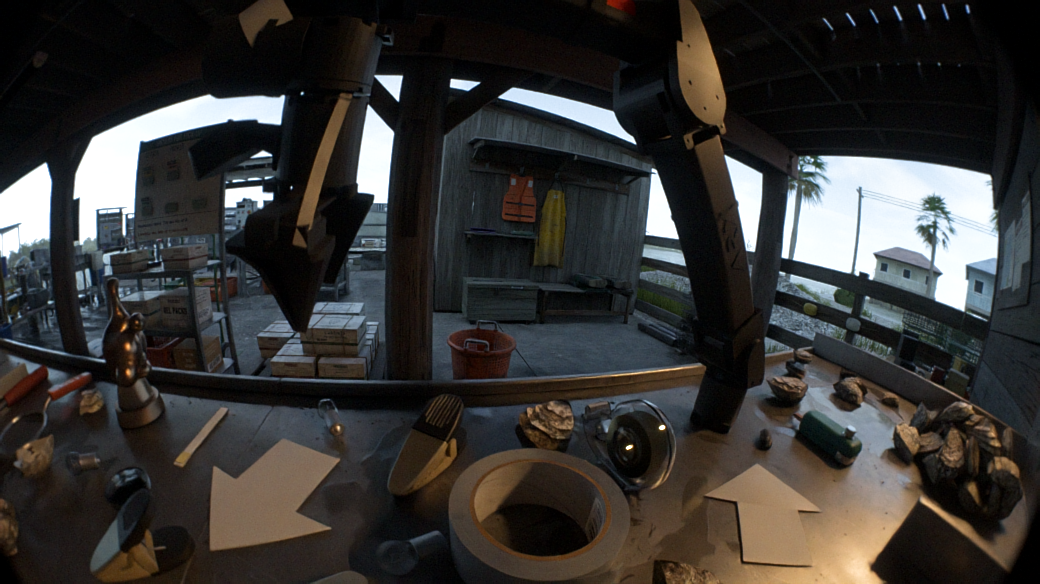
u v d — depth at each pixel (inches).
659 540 7.33
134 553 2.39
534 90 64.97
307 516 6.93
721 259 9.73
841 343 21.57
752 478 9.32
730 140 70.23
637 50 7.63
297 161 5.98
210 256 138.92
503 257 156.74
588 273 171.06
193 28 27.82
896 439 8.50
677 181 9.46
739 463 10.42
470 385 14.94
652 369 18.03
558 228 156.70
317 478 8.39
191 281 48.48
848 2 12.45
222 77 4.24
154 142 44.03
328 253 6.20
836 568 4.31
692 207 9.53
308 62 4.83
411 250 58.81
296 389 12.71
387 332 64.33
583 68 55.63
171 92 37.42
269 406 11.51
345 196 7.49
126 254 41.45
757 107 61.31
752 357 11.03
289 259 5.45
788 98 50.92
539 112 138.74
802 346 84.18
